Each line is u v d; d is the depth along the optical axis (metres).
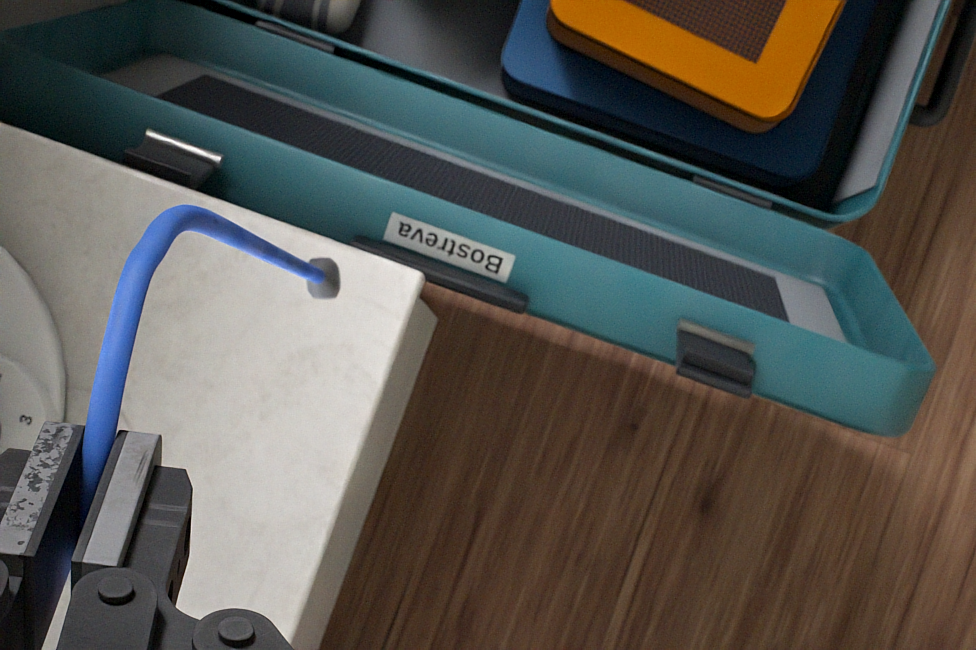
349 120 1.295
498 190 1.229
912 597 1.502
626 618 1.499
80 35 1.129
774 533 1.501
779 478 1.502
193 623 0.259
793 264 1.317
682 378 1.501
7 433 0.720
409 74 1.326
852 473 1.502
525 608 1.497
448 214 0.956
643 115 1.407
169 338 0.757
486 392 1.499
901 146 1.506
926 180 1.506
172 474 0.288
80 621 0.249
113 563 0.262
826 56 1.410
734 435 1.501
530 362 1.499
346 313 0.758
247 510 0.757
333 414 0.758
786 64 1.329
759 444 1.502
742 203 1.309
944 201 1.506
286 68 1.310
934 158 1.506
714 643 1.499
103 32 1.180
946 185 1.506
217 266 0.758
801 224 1.309
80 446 0.288
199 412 0.757
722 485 1.501
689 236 1.316
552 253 0.957
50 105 0.958
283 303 0.758
